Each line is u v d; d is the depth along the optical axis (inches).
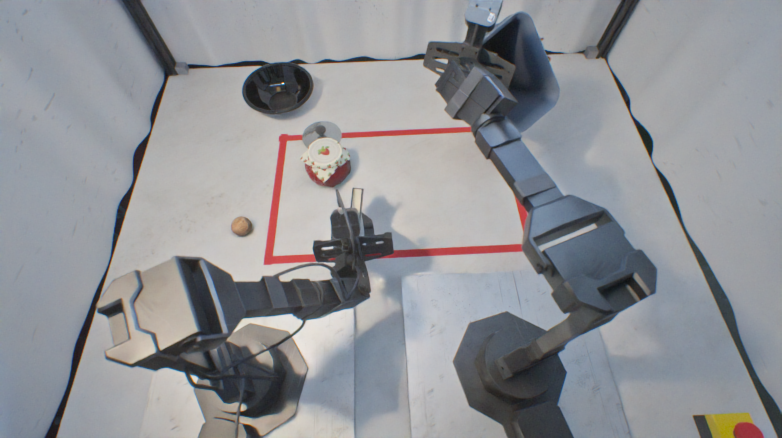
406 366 30.71
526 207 18.26
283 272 20.34
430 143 41.80
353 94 45.37
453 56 25.65
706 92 33.94
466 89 20.72
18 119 28.13
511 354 24.37
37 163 29.19
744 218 31.05
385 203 38.31
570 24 45.05
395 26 44.18
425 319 32.23
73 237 31.77
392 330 32.46
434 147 41.53
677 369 30.75
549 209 17.25
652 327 32.31
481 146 20.20
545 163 40.36
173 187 39.51
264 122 43.50
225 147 41.88
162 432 28.54
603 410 28.87
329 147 36.95
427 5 43.03
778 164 28.05
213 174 40.21
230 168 40.55
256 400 26.54
